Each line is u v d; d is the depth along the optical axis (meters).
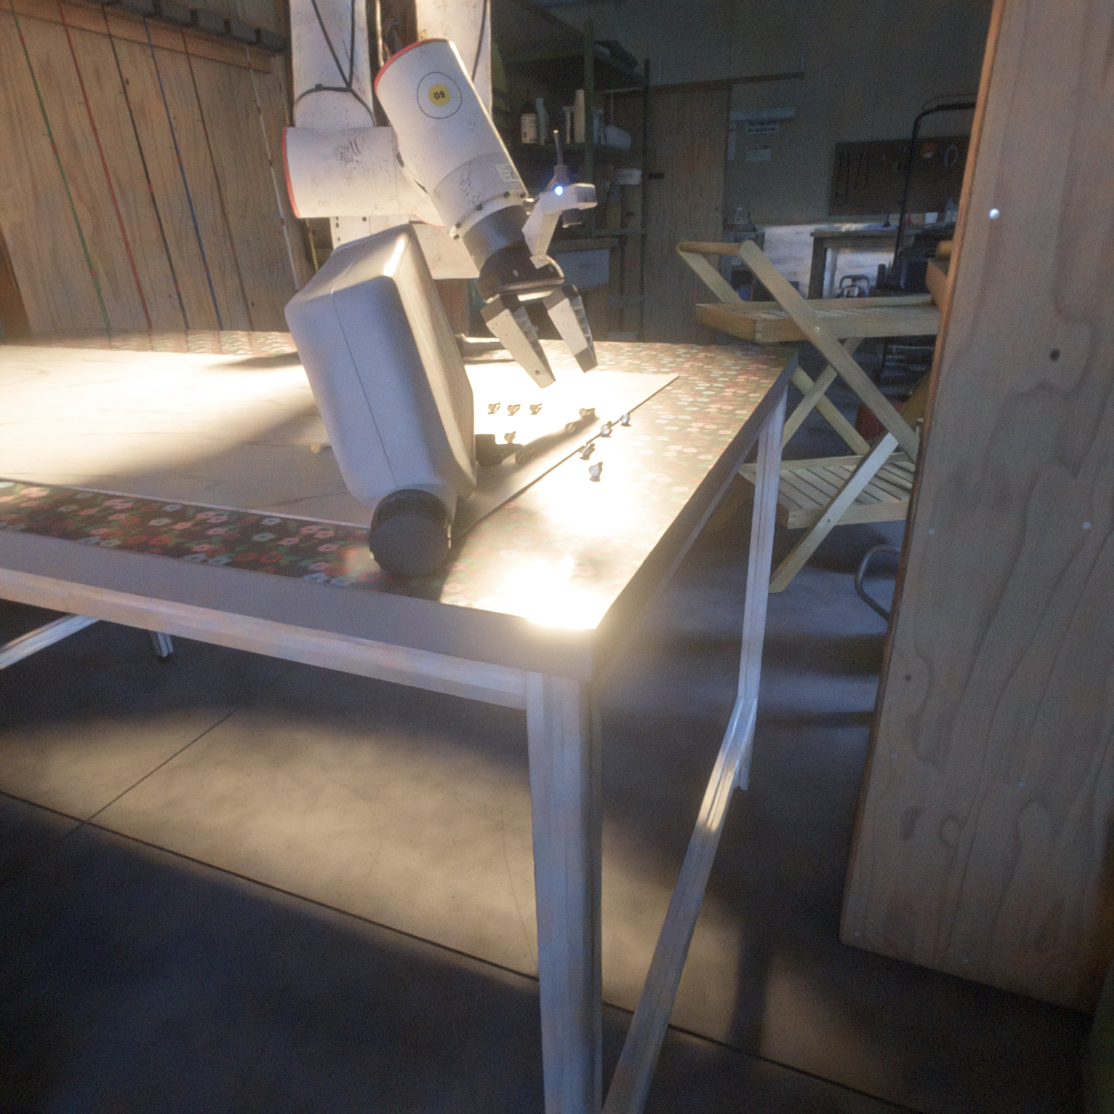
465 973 1.056
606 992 1.025
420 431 0.384
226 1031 0.987
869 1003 1.002
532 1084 0.917
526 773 1.443
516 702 0.381
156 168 2.032
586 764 0.386
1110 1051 0.826
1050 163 0.667
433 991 1.032
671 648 1.858
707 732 1.546
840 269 6.789
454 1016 0.999
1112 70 0.630
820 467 2.511
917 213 6.443
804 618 1.983
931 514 0.814
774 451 1.109
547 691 0.374
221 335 1.378
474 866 1.234
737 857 1.239
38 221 1.769
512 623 0.350
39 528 0.468
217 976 1.061
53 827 1.339
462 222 0.667
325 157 0.722
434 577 0.388
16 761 1.512
